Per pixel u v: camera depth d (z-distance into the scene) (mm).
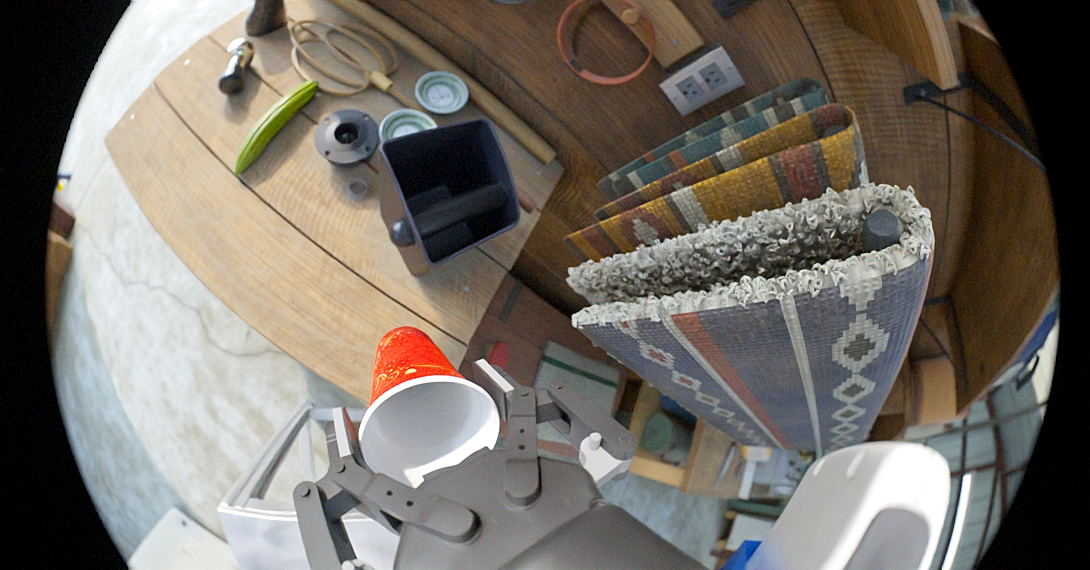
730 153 256
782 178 205
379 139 372
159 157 131
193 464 409
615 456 112
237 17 173
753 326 181
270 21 210
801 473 2327
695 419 1385
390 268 365
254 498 223
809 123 186
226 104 205
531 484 87
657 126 444
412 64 415
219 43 164
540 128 539
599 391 1116
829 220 150
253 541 153
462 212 307
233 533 137
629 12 238
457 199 305
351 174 342
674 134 443
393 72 382
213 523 367
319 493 72
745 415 358
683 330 225
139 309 354
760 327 178
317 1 283
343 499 80
